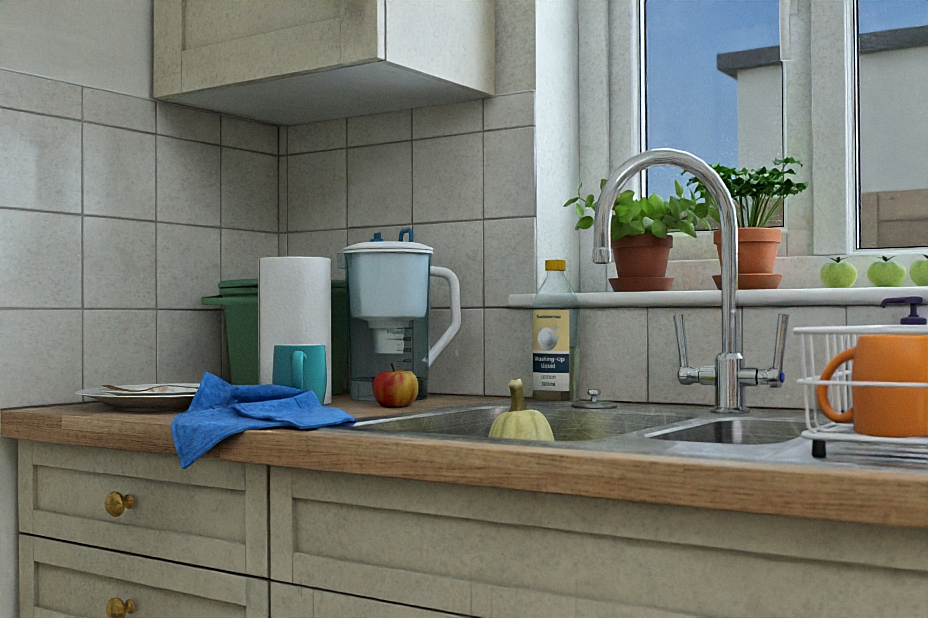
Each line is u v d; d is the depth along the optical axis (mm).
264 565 1304
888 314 1456
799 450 1062
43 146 1642
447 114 1863
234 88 1731
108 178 1745
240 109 1906
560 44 1843
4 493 1592
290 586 1280
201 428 1315
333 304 1852
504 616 1113
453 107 1856
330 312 1669
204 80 1734
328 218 2014
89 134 1713
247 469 1319
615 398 1685
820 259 1662
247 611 1320
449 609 1151
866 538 910
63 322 1672
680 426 1282
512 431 1442
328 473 1246
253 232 2023
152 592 1431
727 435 1390
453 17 1696
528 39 1780
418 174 1898
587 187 1888
